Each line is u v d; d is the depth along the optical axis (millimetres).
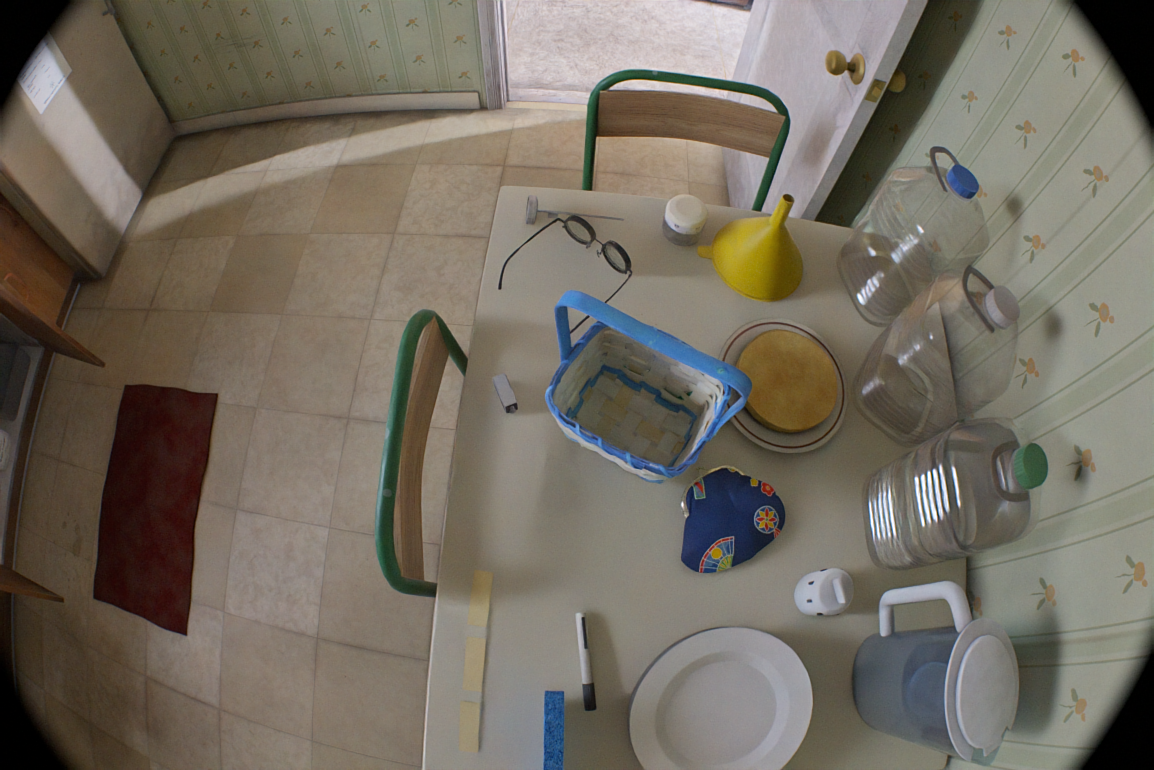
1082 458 484
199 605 1320
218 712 1207
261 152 1910
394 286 1689
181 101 1797
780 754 576
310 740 1209
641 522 720
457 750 607
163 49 1499
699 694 619
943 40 740
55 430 1476
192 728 1175
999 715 396
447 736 613
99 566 1317
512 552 703
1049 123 508
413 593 695
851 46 851
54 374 1555
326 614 1345
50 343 1365
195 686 1228
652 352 716
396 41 1661
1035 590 530
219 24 1459
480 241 1750
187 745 1149
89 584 1296
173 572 1342
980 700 405
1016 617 555
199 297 1672
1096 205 443
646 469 630
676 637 668
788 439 746
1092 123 414
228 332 1626
